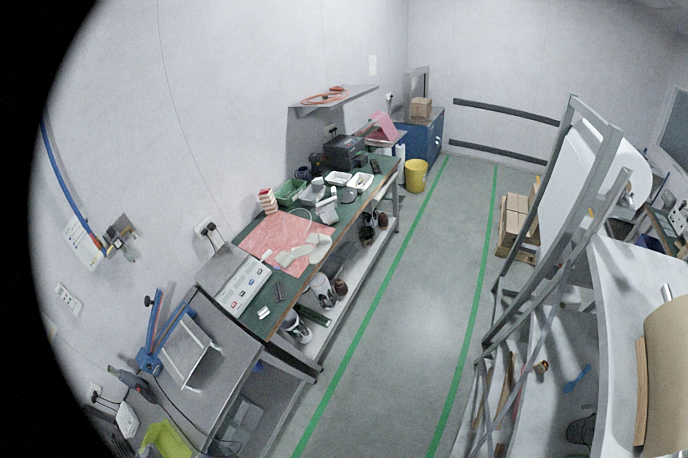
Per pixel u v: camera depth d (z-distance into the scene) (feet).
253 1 2.259
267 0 2.489
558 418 1.408
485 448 2.032
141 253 1.852
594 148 2.003
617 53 5.322
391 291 5.919
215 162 2.976
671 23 2.606
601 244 1.511
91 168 0.896
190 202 2.662
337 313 4.670
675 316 0.611
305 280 3.136
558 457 1.076
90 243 0.964
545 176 3.426
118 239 1.338
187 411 1.337
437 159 11.150
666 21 2.775
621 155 1.642
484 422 2.345
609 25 4.727
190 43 1.711
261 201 3.963
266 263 3.315
